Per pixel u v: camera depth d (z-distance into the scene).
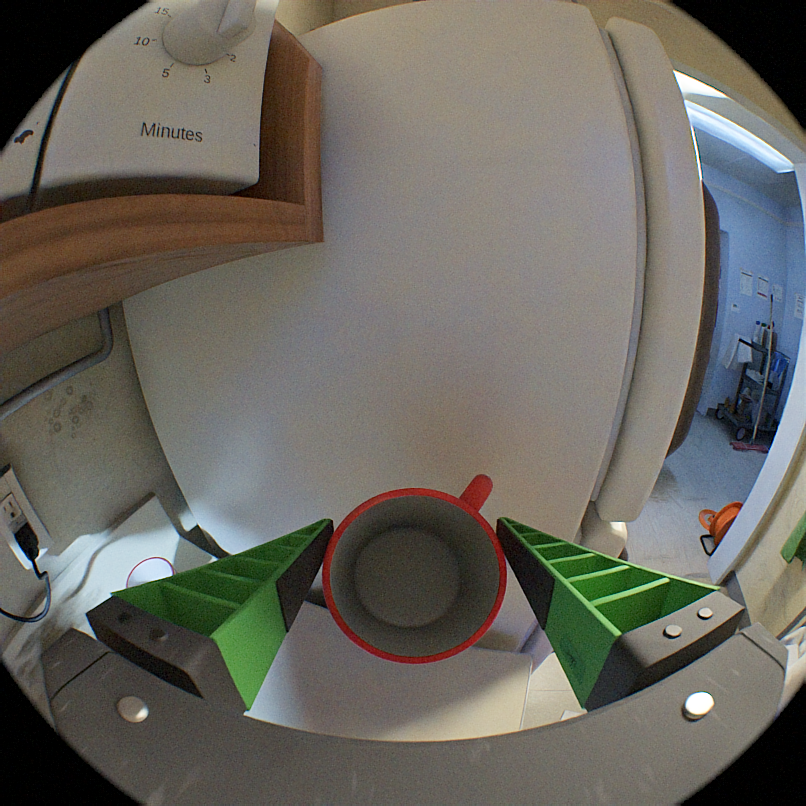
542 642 0.313
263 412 0.272
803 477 0.510
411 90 0.128
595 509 0.252
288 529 0.344
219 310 0.240
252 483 0.327
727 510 1.069
